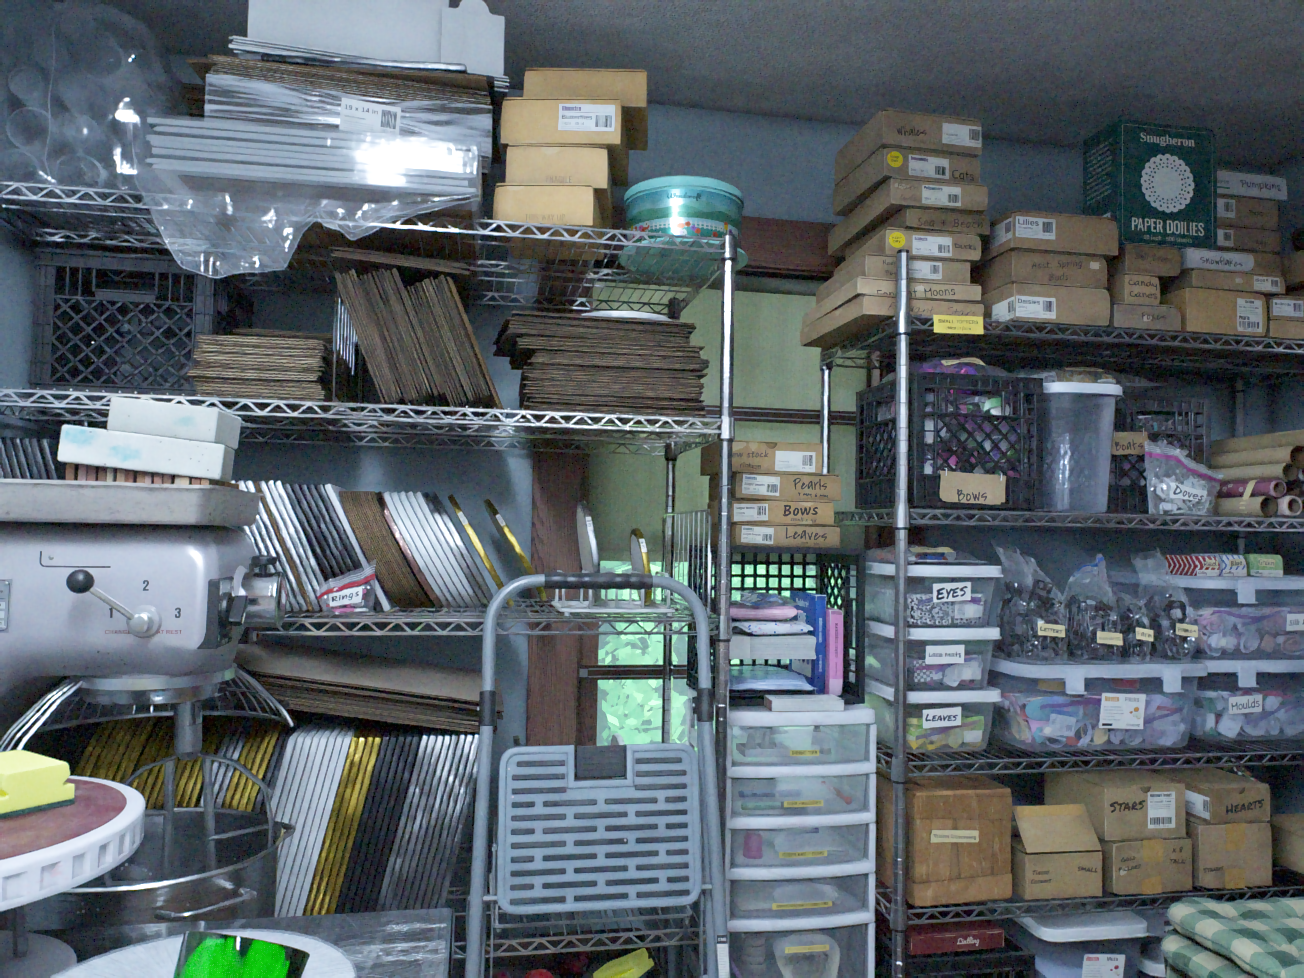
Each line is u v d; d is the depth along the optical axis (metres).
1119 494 2.190
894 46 2.067
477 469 2.246
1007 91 2.264
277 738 1.696
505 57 2.146
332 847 1.646
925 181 1.994
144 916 1.159
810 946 1.868
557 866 1.580
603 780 1.626
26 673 1.197
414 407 1.677
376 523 1.723
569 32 2.034
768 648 1.996
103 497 1.158
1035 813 2.016
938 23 1.972
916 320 1.950
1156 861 2.008
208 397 1.615
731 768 1.893
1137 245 2.072
